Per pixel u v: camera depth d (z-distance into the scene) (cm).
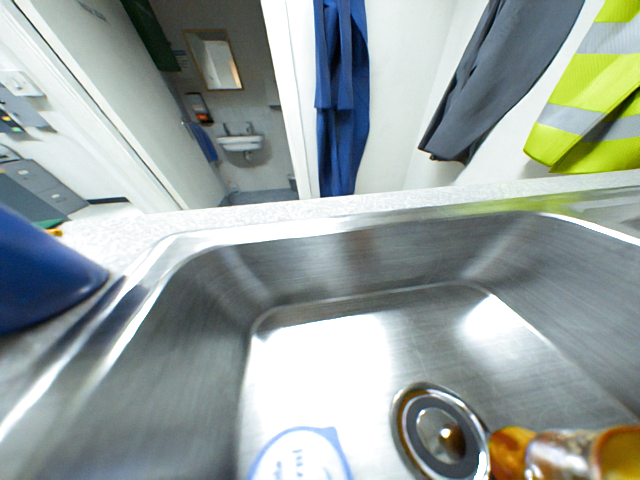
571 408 18.7
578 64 42.1
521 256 25.3
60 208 218.7
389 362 22.7
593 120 40.7
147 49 135.5
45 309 11.9
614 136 39.9
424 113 104.0
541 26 52.7
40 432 7.7
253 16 155.5
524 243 24.4
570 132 44.6
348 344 24.6
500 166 72.0
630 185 28.1
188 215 25.3
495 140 71.8
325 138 105.4
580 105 43.2
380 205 25.6
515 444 15.8
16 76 70.2
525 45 56.0
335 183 119.0
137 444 10.3
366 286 29.5
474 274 30.7
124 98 96.9
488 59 59.1
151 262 16.8
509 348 23.5
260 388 21.0
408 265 27.1
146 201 117.4
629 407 18.3
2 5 60.9
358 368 22.3
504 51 57.4
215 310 20.3
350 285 28.6
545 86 55.6
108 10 98.4
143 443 10.6
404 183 136.8
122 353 10.8
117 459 9.3
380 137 110.1
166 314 14.3
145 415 11.0
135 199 115.3
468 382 20.7
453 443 16.8
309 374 22.0
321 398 20.1
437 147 80.8
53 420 8.0
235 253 20.1
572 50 49.4
